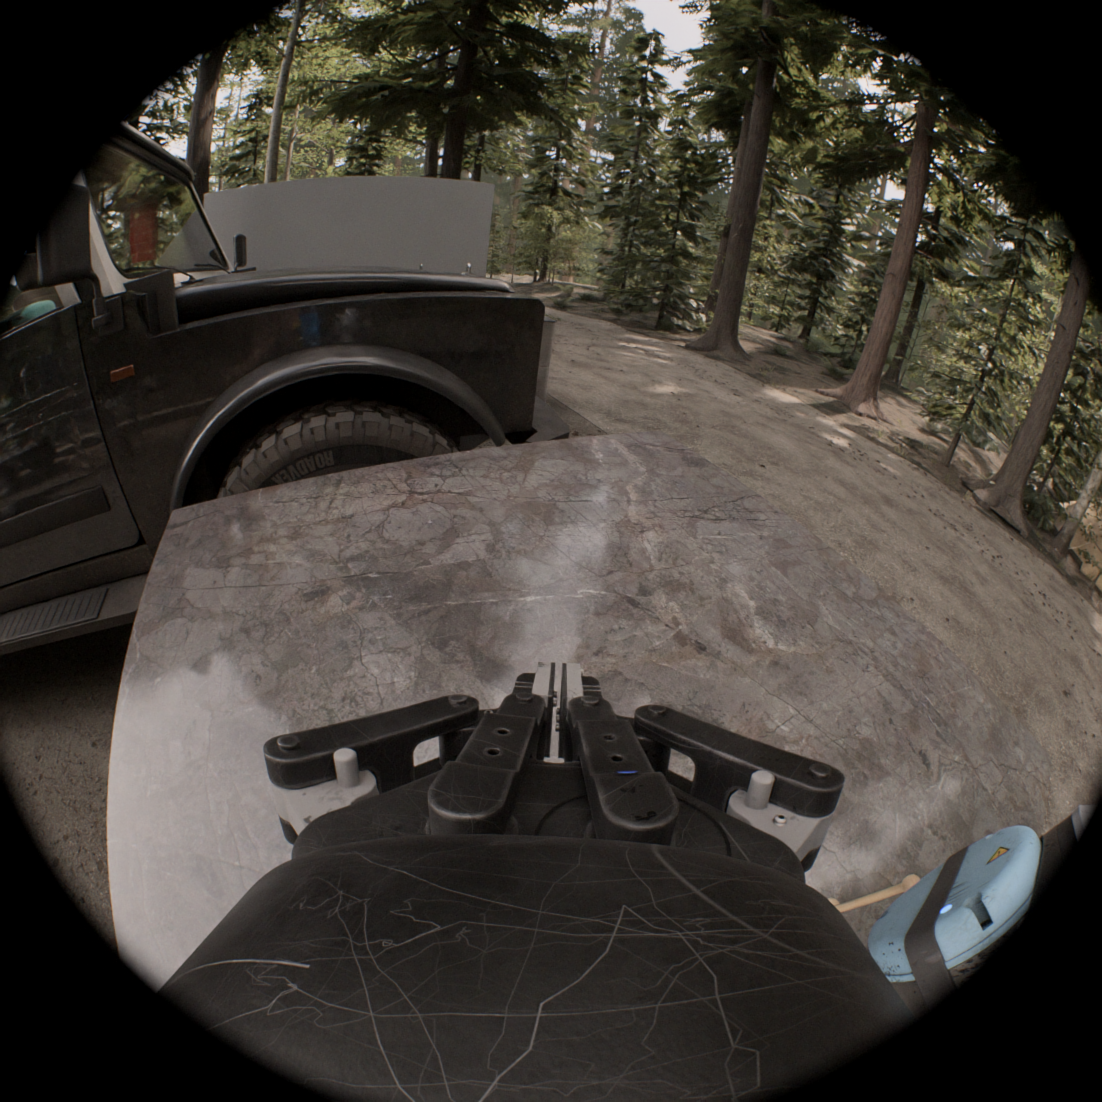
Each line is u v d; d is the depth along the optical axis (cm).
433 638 37.5
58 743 59.9
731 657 39.7
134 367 55.5
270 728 26.7
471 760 6.8
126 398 57.6
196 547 41.4
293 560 42.8
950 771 27.0
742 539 58.3
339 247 191.3
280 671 31.2
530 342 105.8
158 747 21.5
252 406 99.1
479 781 5.8
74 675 81.3
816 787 6.2
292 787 6.3
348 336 81.7
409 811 5.8
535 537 52.3
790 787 6.6
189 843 16.9
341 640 35.4
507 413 116.2
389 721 8.9
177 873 14.6
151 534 77.4
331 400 88.0
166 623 31.5
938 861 19.4
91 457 57.5
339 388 111.3
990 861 6.6
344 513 51.4
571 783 7.2
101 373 50.4
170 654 28.9
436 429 102.6
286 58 223.4
